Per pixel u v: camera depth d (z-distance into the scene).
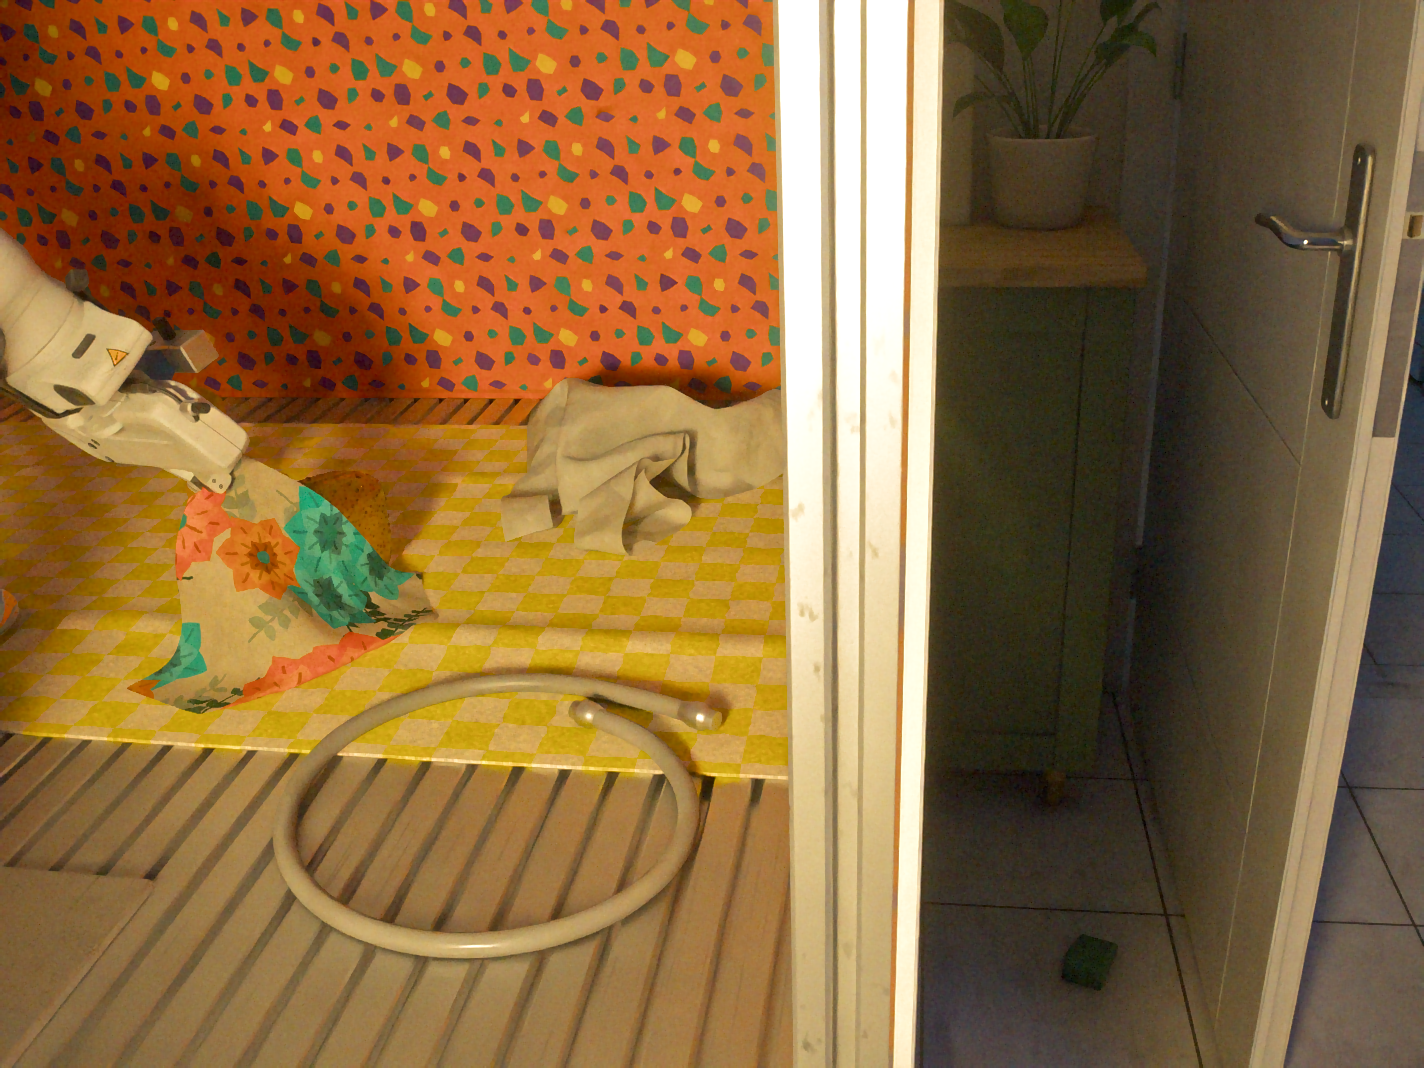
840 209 0.308
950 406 1.786
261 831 0.894
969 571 1.878
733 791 0.917
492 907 0.814
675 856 0.831
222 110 1.642
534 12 1.542
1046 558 1.853
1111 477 1.786
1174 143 2.004
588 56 1.553
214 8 1.592
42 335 0.938
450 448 1.565
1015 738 1.966
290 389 1.781
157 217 1.711
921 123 0.291
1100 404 1.749
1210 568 1.719
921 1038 1.646
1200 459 1.794
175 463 1.034
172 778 0.956
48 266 1.761
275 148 1.651
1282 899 1.354
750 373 1.679
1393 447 1.170
